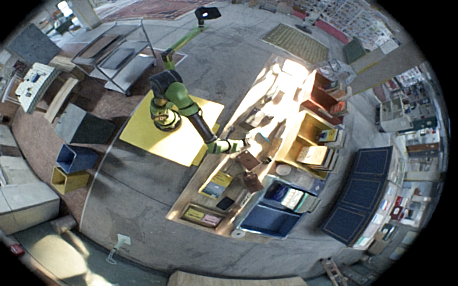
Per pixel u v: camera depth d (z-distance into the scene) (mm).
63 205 1339
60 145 1477
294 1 2255
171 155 831
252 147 846
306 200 598
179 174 1538
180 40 435
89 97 1547
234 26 1936
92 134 1193
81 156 1161
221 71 1739
